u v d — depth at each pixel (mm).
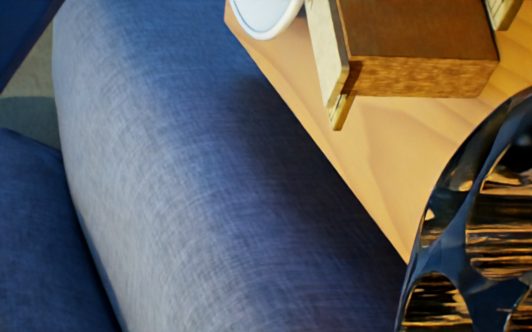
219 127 634
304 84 549
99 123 710
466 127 387
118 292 648
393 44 359
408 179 432
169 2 844
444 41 364
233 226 532
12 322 646
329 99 364
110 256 667
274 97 681
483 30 370
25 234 758
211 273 508
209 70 716
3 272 701
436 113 409
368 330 456
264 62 611
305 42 548
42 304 672
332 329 454
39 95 2631
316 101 532
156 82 697
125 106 690
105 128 698
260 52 619
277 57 590
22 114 2638
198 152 606
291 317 461
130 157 645
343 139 498
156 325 552
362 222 544
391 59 357
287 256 506
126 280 629
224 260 510
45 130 2661
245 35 647
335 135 508
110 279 667
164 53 738
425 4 370
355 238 529
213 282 502
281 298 474
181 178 589
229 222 537
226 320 475
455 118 395
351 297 479
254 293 482
